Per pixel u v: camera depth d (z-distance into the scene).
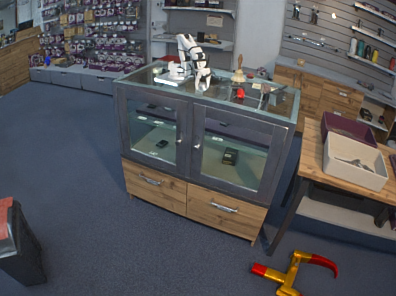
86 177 2.038
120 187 1.974
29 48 3.945
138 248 1.514
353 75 2.371
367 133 1.268
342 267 1.355
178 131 1.288
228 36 2.852
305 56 2.558
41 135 2.557
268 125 1.050
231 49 2.870
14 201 1.128
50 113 3.025
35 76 4.144
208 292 1.279
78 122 2.824
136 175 1.645
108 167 2.170
